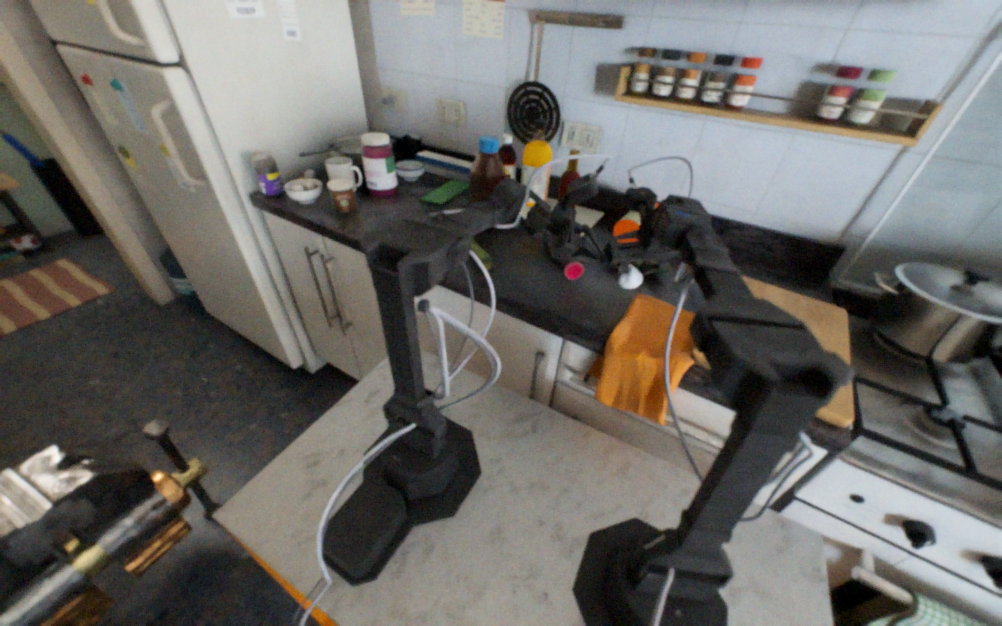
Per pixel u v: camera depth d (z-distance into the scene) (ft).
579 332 2.537
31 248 8.089
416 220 1.622
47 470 2.819
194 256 5.183
